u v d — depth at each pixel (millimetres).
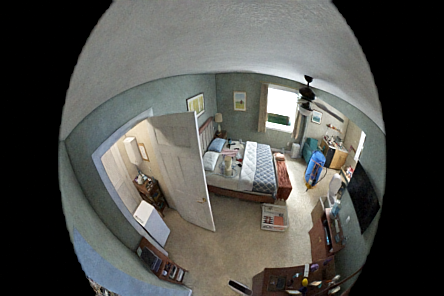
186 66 1009
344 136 2420
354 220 515
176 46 366
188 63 871
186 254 1739
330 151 2665
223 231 2122
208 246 1888
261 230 2038
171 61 607
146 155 1816
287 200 2467
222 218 2352
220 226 2211
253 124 3950
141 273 512
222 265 1599
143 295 341
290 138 3685
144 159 1920
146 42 202
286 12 109
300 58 426
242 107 3759
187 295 1057
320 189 2432
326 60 227
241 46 501
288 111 3286
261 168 2482
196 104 2496
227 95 3710
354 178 686
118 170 1668
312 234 1476
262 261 1557
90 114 341
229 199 2726
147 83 1055
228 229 2148
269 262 1509
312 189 2522
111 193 678
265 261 1543
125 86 597
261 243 1830
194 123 1022
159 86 1291
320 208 1606
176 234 2045
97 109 423
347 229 643
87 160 362
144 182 2065
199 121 2792
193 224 2252
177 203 1991
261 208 2427
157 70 706
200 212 1853
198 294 1171
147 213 1508
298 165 3401
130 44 148
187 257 1695
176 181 1610
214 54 692
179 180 1562
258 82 3161
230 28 275
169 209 2521
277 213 2260
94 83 131
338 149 2401
